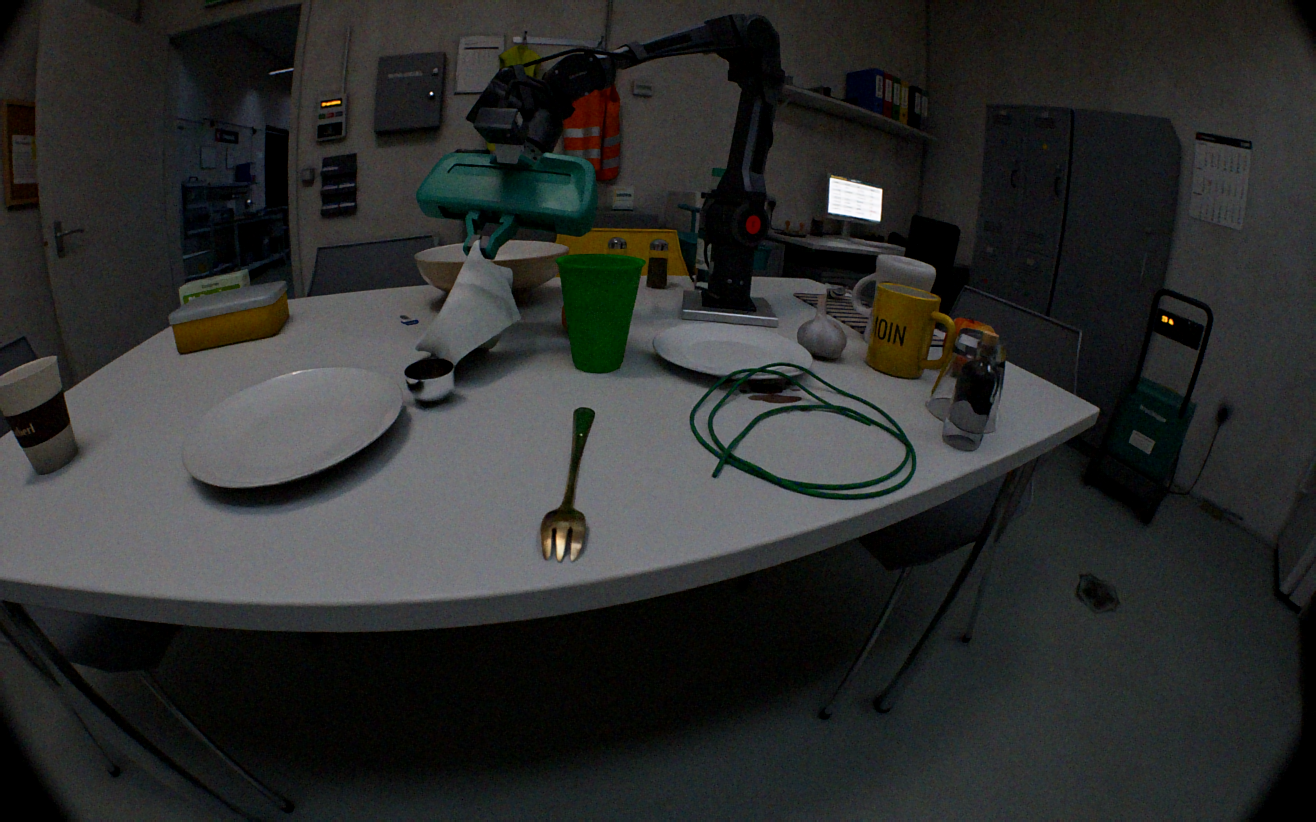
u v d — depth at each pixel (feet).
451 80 6.240
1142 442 3.994
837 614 3.406
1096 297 5.400
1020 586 3.427
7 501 0.365
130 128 3.365
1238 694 1.327
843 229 9.493
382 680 2.428
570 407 1.265
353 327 1.819
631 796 1.973
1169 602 2.641
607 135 7.270
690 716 2.551
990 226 7.340
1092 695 2.073
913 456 1.076
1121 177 4.492
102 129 2.763
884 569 3.883
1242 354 3.463
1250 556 2.724
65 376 3.044
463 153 1.500
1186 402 3.316
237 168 15.725
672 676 2.865
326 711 2.045
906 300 1.533
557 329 1.904
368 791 1.636
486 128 1.259
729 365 1.564
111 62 2.480
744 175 2.013
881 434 1.217
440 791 1.789
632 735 2.392
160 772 0.693
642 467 1.021
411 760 1.931
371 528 0.732
